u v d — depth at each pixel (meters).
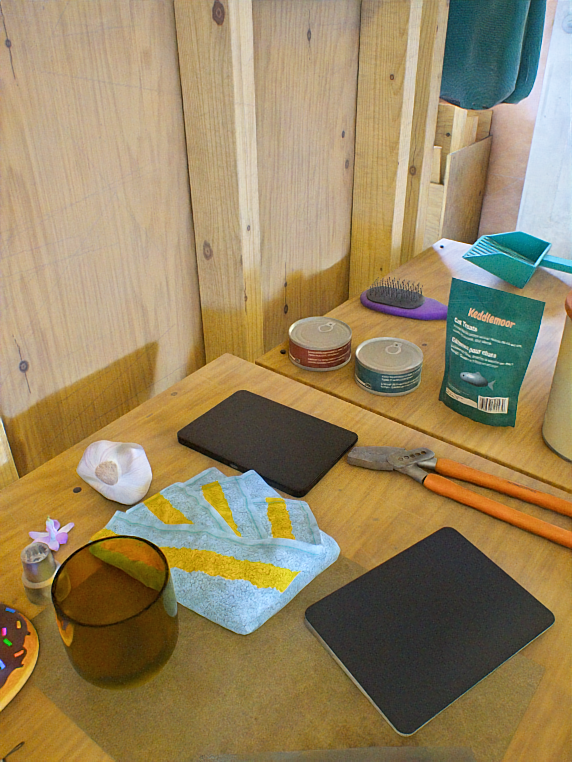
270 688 0.463
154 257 0.872
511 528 0.588
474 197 2.876
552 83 2.468
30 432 0.804
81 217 0.761
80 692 0.462
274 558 0.501
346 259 1.269
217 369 0.818
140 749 0.428
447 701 0.448
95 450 0.605
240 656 0.484
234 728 0.439
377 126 1.118
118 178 0.784
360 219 1.221
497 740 0.430
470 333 0.742
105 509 0.615
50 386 0.805
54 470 0.662
